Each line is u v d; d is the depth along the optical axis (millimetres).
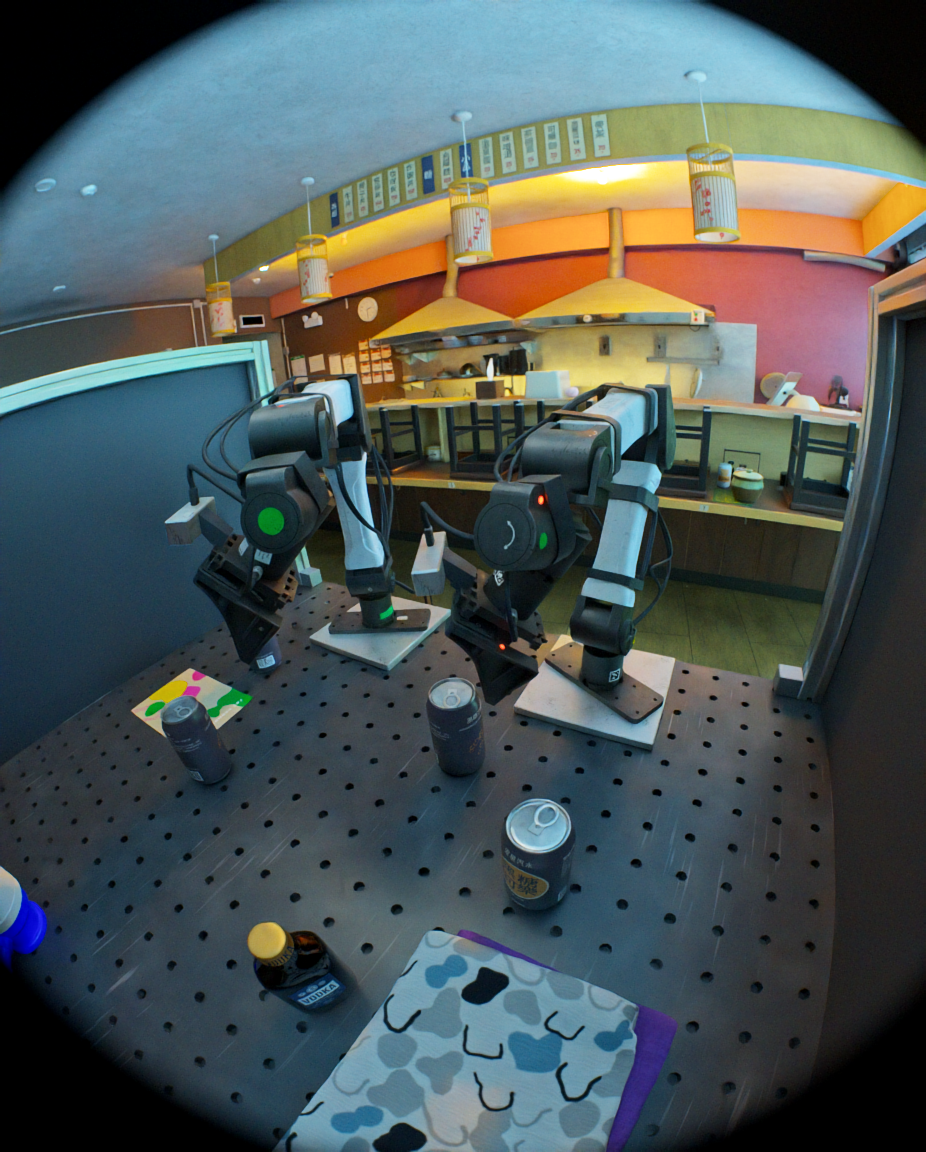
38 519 546
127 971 266
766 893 343
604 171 2294
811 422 1943
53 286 2311
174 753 570
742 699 611
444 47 1043
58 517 579
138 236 2187
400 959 330
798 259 2773
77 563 623
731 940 308
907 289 271
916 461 342
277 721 642
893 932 187
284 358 5909
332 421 465
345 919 367
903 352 349
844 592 506
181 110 1038
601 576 581
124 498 689
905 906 190
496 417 2196
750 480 1720
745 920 323
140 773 527
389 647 791
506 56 1126
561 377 2419
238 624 433
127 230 2019
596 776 522
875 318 355
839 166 1193
